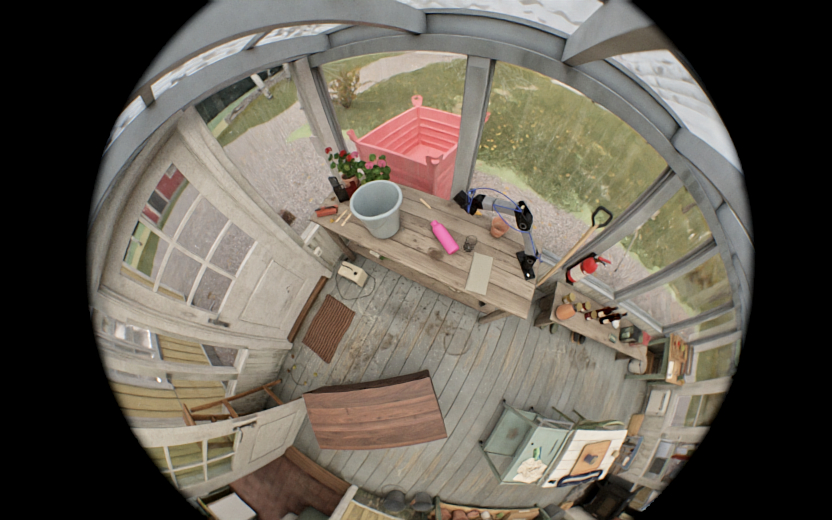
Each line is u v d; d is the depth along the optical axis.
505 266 1.062
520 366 1.504
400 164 1.652
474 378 1.494
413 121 2.200
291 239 1.238
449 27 0.350
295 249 1.317
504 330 1.663
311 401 1.005
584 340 1.467
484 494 0.861
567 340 1.555
